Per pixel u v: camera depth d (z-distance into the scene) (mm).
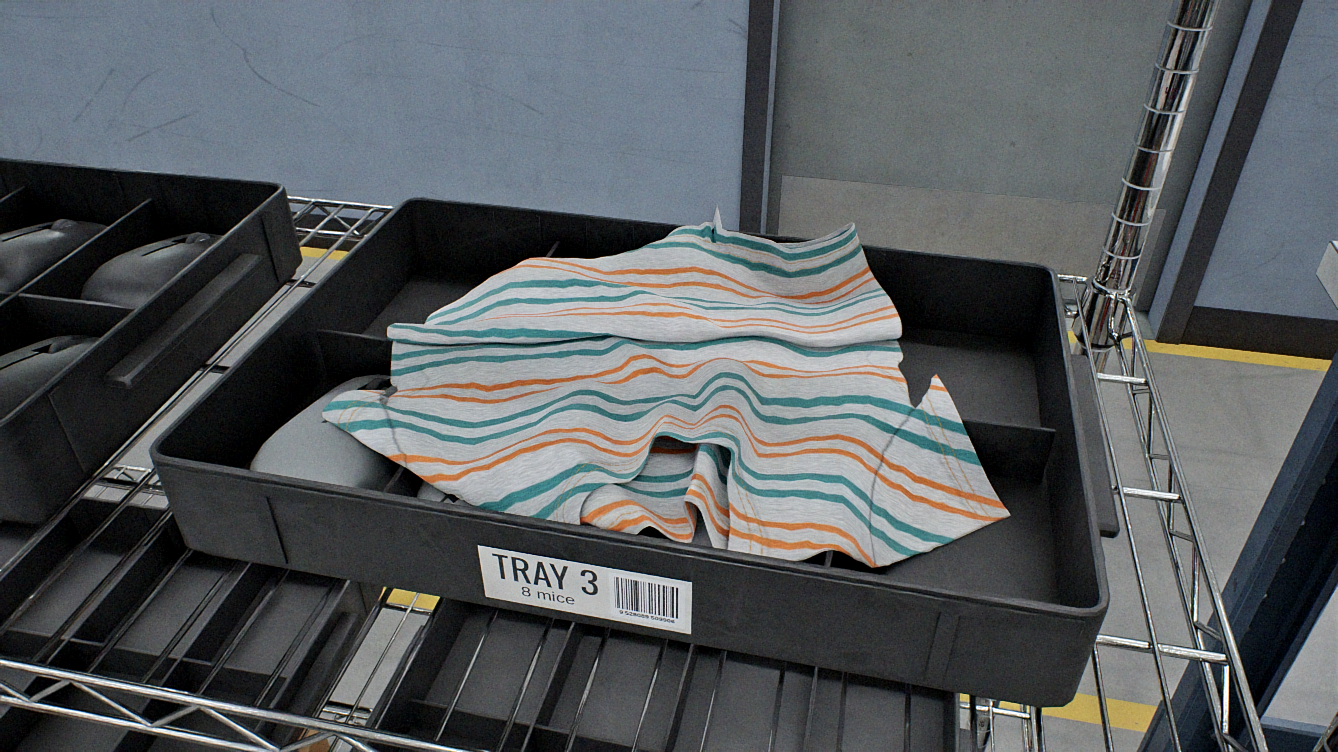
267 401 538
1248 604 957
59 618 878
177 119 2488
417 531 436
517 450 464
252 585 890
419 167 2423
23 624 872
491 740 775
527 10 2142
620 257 624
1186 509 520
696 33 2095
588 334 545
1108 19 2020
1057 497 486
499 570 438
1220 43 2002
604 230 647
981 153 2232
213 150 2519
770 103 2191
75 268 642
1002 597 383
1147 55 2043
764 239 622
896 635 406
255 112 2429
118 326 537
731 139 2215
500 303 589
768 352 543
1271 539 913
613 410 500
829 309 586
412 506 427
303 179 2513
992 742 794
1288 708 1480
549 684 781
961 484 501
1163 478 1896
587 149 2302
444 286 676
